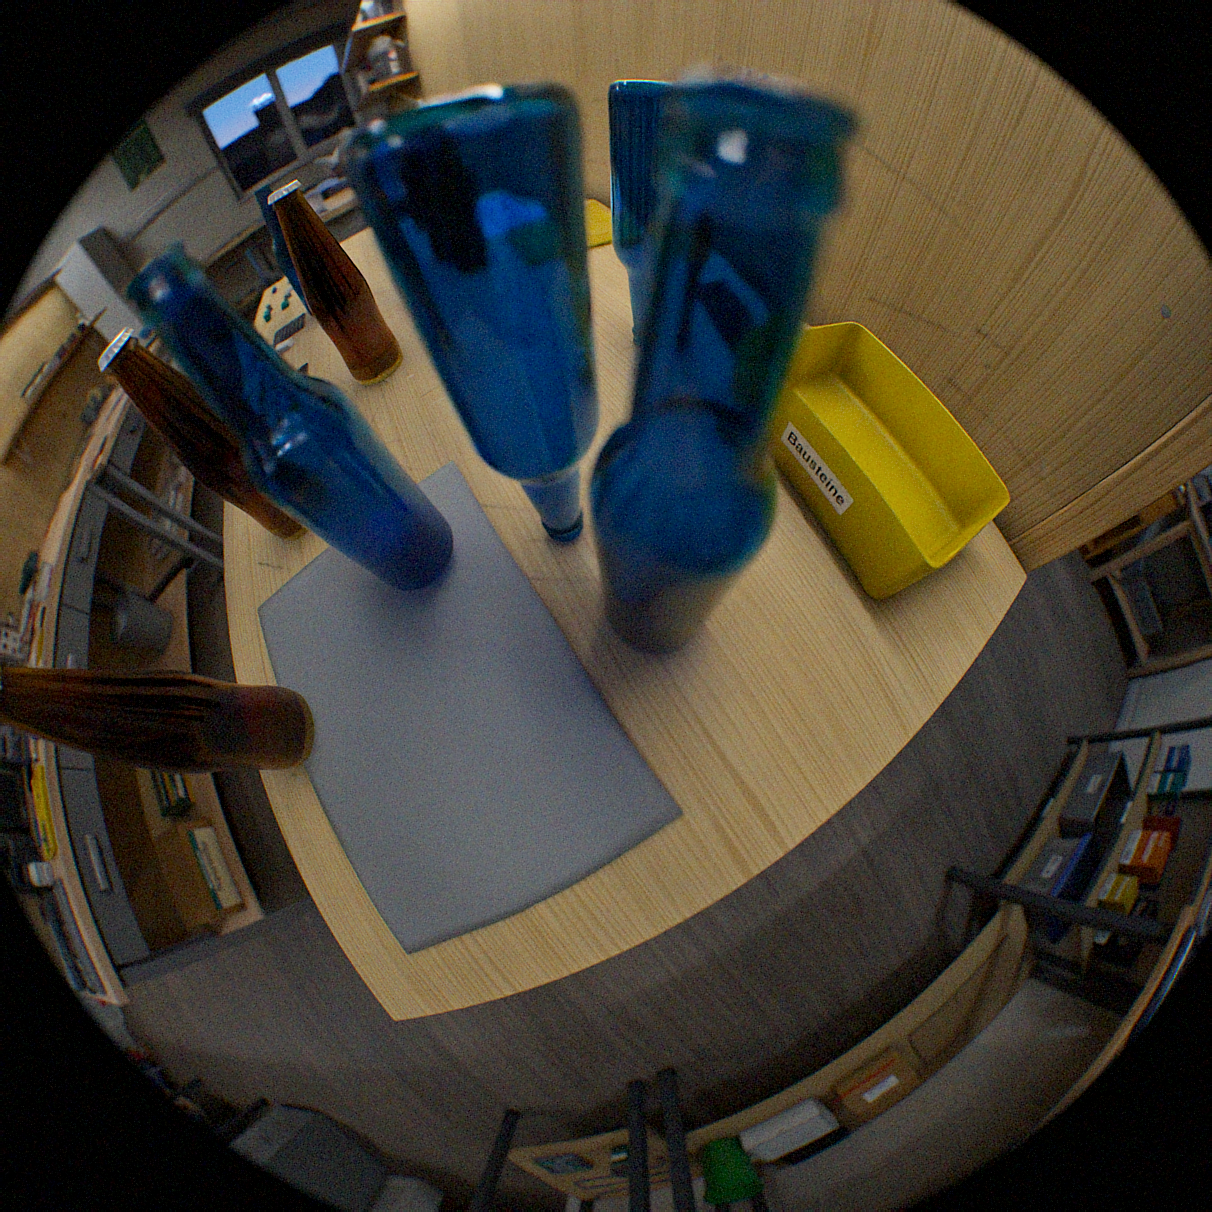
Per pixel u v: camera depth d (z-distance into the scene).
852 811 0.934
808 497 0.258
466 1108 0.526
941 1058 0.349
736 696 0.227
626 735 0.221
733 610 0.244
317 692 0.224
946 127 0.079
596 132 0.346
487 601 0.245
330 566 0.255
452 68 0.354
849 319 0.305
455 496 0.270
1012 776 0.911
